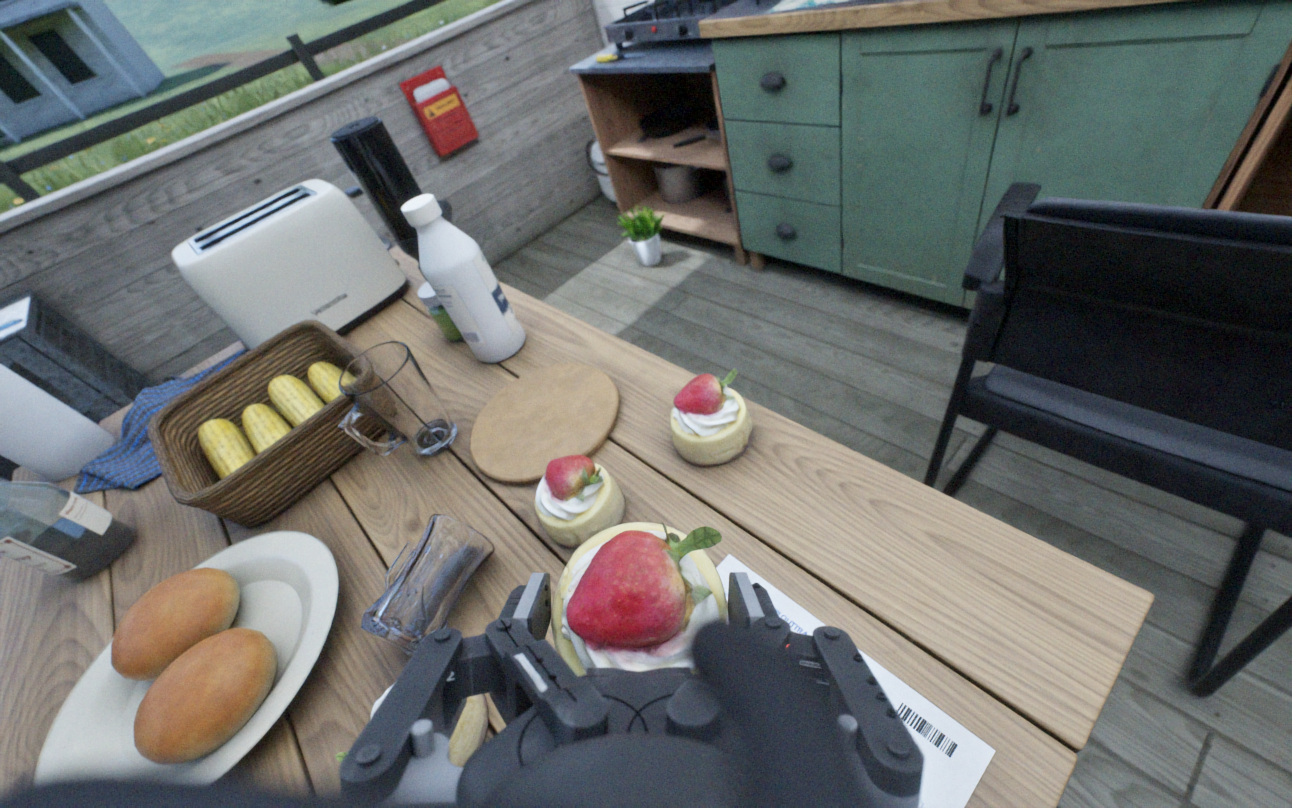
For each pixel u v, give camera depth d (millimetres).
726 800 87
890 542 413
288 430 659
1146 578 1118
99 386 1683
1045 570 371
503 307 677
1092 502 1249
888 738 130
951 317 1773
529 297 810
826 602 395
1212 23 946
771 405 1709
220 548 603
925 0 1186
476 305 647
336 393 665
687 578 211
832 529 433
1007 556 384
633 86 2403
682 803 84
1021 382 913
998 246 857
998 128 1263
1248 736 924
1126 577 1128
